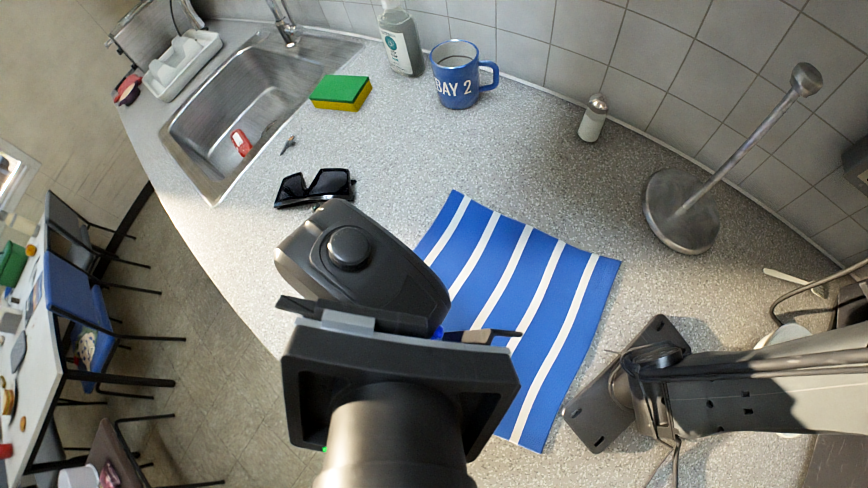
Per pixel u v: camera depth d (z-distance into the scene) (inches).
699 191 13.36
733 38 9.32
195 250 18.90
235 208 19.87
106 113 51.72
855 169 6.97
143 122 29.47
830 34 5.57
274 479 39.91
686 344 12.18
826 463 6.28
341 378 4.59
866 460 4.57
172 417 45.43
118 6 41.18
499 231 16.53
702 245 14.00
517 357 13.74
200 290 57.67
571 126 18.93
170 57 34.64
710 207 14.78
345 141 20.82
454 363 4.75
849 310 9.10
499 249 16.12
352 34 26.86
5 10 19.75
